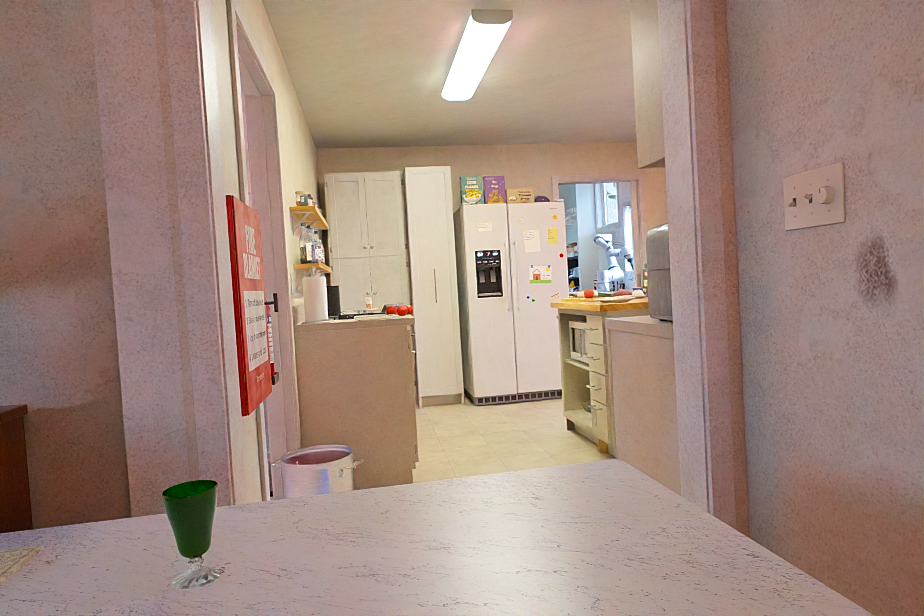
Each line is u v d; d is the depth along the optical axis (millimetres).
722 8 1438
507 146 5946
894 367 1039
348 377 3111
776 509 1375
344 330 3102
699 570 706
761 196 1356
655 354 1829
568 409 4200
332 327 3092
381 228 5329
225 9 1950
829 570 1223
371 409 3134
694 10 1410
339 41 3277
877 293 1064
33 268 1484
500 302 5169
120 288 1239
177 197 1253
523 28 3251
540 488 1018
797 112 1228
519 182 5974
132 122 1235
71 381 1504
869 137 1059
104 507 1523
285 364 2942
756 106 1353
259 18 2664
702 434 1463
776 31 1274
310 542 853
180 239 1255
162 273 1251
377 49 3416
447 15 3041
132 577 776
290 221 3307
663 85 1540
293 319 3060
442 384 5288
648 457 1922
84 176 1497
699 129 1419
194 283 1247
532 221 5197
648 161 1794
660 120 1707
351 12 2945
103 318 1512
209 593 722
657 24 1689
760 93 1337
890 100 1013
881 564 1093
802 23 1199
